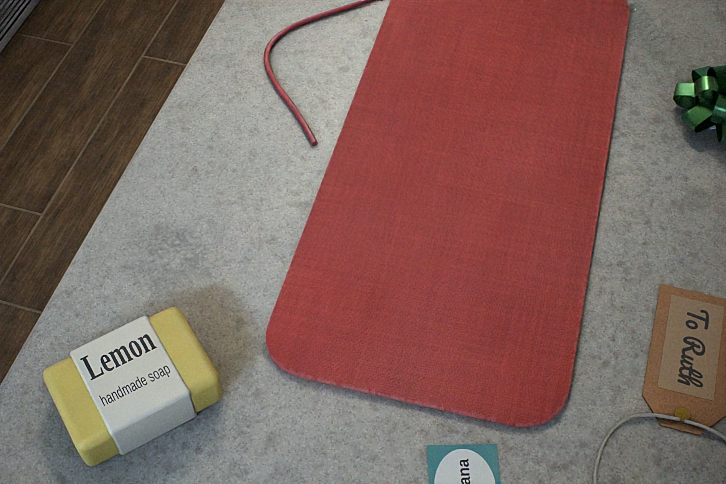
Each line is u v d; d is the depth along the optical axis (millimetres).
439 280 579
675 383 539
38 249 1739
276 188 627
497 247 592
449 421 530
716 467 511
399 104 663
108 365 522
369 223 605
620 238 599
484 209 609
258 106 670
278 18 722
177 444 525
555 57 687
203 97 676
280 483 511
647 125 653
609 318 566
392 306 569
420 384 539
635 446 519
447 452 518
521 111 657
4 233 1761
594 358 551
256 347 559
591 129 647
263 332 565
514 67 682
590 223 601
